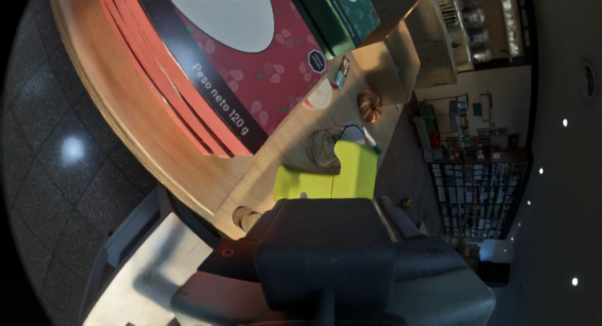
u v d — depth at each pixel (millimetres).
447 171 3932
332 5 127
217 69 67
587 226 748
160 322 186
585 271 576
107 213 443
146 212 492
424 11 1875
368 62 592
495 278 3332
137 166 604
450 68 2228
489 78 2534
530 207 2650
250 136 79
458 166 3683
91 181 397
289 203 51
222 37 68
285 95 95
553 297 909
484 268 3690
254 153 81
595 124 757
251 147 80
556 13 990
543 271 1408
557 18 1008
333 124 504
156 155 102
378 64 583
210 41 64
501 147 3223
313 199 54
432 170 4091
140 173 614
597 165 730
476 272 2687
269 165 355
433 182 4414
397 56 826
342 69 523
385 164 2477
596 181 726
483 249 9289
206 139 93
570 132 1231
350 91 569
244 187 311
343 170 269
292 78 98
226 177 147
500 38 2028
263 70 85
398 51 811
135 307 157
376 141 673
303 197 58
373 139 627
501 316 2514
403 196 2936
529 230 2475
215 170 140
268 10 85
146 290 193
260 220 90
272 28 88
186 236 295
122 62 77
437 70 2333
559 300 773
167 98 94
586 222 778
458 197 4384
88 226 341
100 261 247
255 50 81
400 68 851
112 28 65
